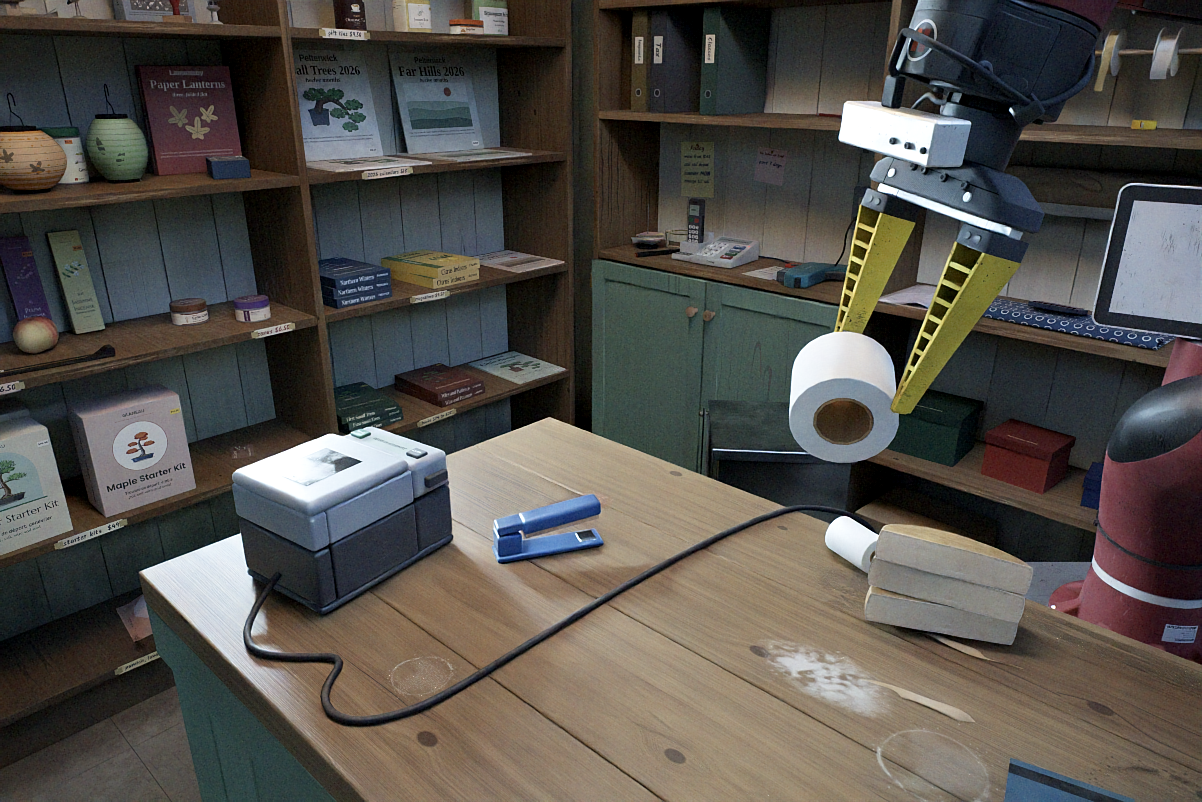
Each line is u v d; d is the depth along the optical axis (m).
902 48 0.499
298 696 0.741
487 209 2.804
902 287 2.246
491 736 0.697
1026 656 0.795
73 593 2.151
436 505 0.945
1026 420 2.207
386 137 2.467
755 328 2.341
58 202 1.643
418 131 2.477
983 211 0.491
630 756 0.677
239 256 2.241
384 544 0.891
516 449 1.226
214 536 2.391
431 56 2.499
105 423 1.837
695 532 1.007
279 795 0.822
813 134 2.403
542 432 1.285
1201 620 1.012
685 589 0.896
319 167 2.117
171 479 1.974
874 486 2.465
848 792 0.644
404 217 2.579
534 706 0.731
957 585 0.800
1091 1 0.465
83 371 1.751
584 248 3.198
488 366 2.851
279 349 2.300
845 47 2.273
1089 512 1.927
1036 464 1.999
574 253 3.207
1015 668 0.779
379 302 2.239
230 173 1.922
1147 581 1.008
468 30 2.290
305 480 0.846
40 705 1.859
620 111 2.518
